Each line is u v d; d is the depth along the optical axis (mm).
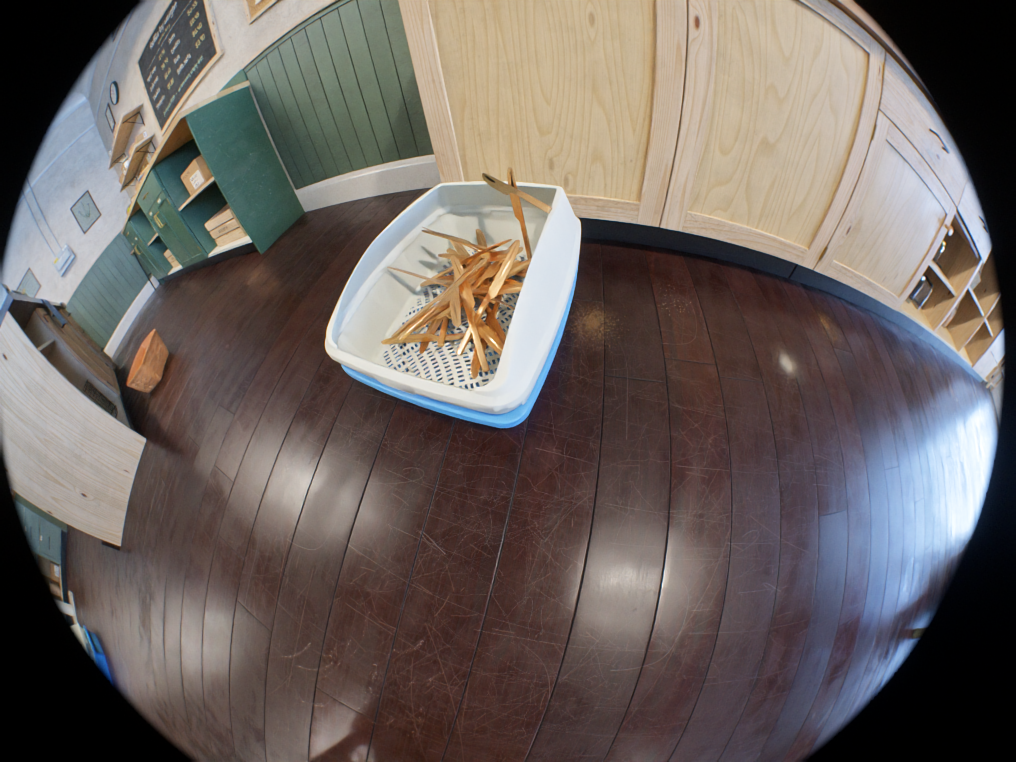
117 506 304
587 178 562
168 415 591
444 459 459
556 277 404
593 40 294
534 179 597
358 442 491
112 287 1139
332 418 526
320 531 393
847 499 245
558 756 127
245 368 650
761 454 370
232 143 705
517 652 268
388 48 597
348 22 468
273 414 546
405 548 377
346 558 366
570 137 489
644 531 351
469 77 408
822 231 385
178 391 651
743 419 415
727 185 449
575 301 627
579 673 234
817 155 258
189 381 669
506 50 347
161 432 550
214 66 417
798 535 260
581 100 412
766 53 154
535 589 326
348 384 570
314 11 373
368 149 999
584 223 731
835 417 352
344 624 294
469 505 412
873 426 292
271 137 909
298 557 362
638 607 283
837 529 224
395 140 962
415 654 270
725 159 402
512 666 254
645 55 288
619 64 323
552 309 392
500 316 545
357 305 481
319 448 489
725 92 281
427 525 397
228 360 686
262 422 537
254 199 965
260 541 374
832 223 349
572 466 428
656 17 206
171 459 485
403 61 651
